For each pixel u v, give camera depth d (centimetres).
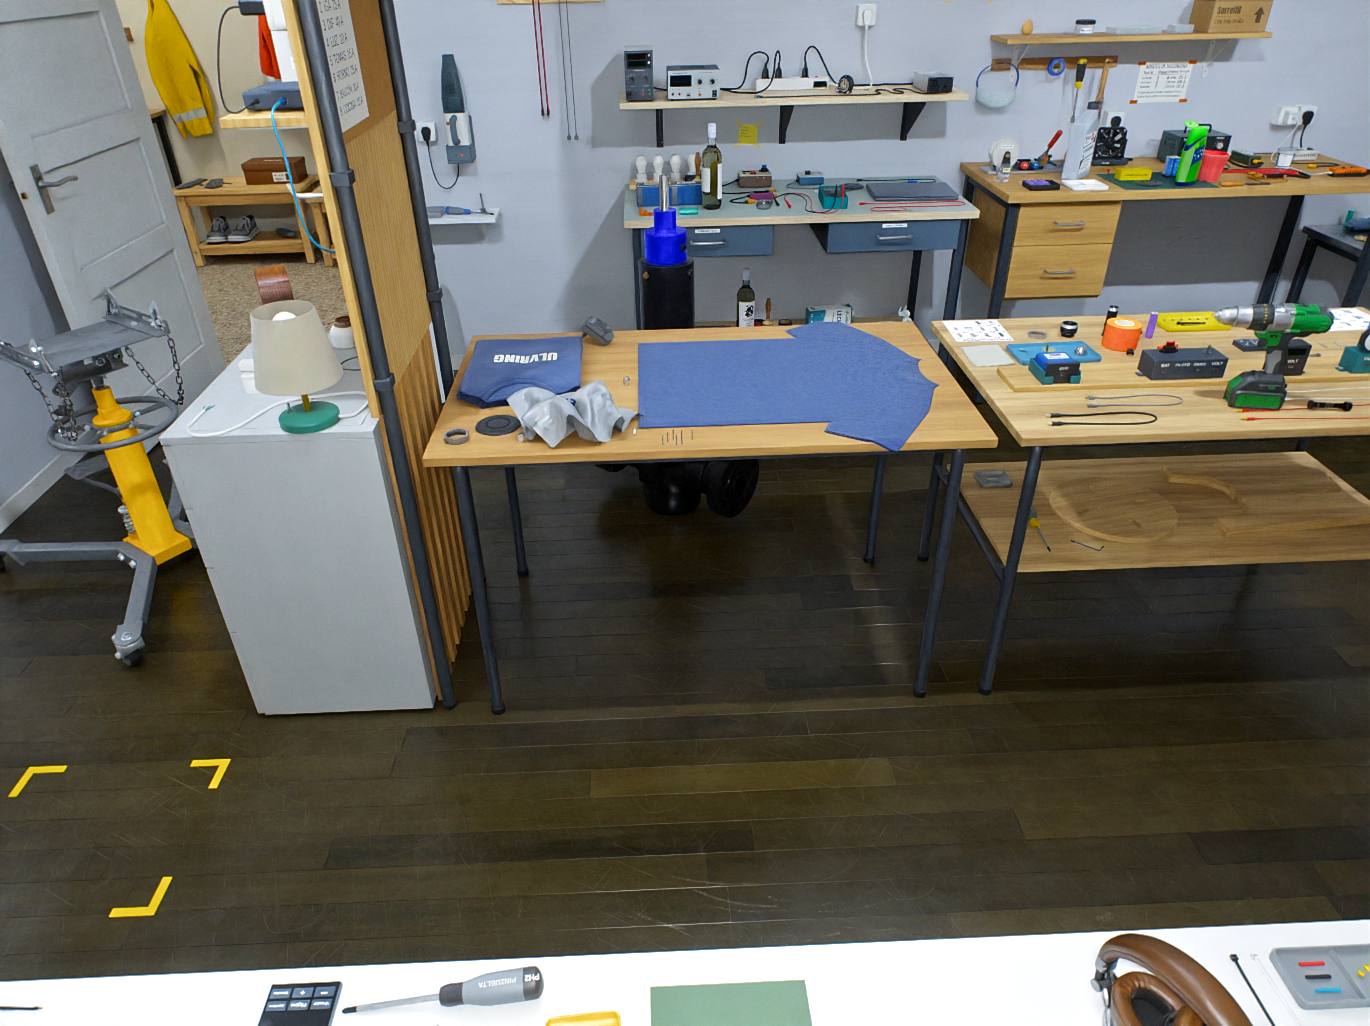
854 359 227.0
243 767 218.8
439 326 236.6
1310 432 192.8
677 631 258.7
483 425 199.3
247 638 218.7
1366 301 421.0
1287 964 94.6
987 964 95.6
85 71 324.7
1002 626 222.9
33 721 233.3
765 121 370.5
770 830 200.3
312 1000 92.8
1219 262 408.6
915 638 254.1
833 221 333.6
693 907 184.7
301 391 182.6
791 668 244.7
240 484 196.4
